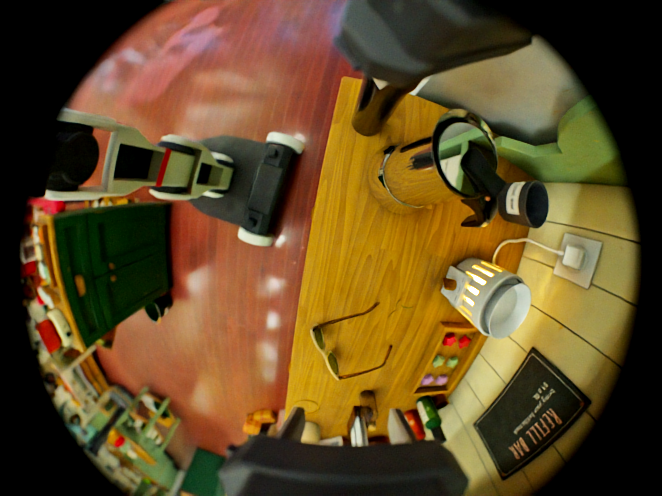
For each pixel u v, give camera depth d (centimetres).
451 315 37.1
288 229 117.0
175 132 95.2
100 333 58.0
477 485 21.4
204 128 96.4
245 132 99.1
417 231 32.1
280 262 122.8
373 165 26.0
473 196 14.3
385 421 48.0
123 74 69.4
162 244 107.1
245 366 148.9
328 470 5.6
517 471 15.4
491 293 24.7
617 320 9.9
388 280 34.6
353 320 36.8
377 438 51.5
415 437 8.5
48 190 12.4
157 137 94.7
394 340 38.5
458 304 29.6
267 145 85.0
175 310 133.7
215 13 63.4
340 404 44.6
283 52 82.6
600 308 13.5
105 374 176.6
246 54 81.3
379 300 35.7
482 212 15.2
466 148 12.5
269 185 91.6
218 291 128.5
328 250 32.9
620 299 9.9
